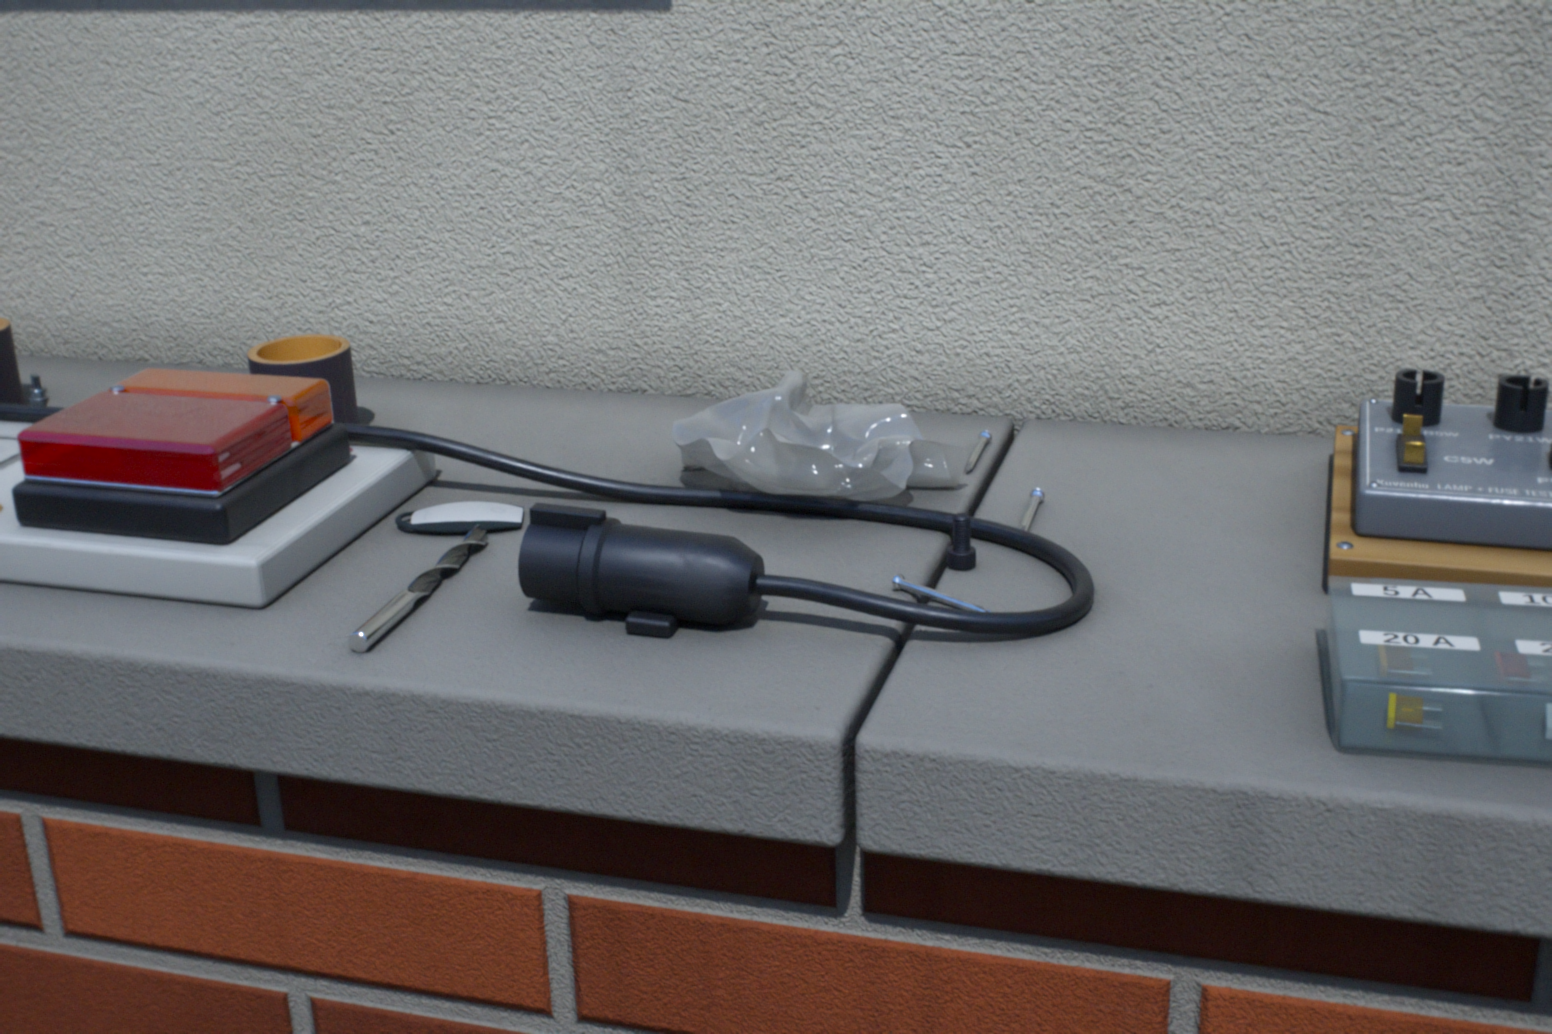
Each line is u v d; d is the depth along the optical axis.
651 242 1.041
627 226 1.042
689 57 0.997
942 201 0.985
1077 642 0.745
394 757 0.740
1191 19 0.917
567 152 1.036
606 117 1.022
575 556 0.765
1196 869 0.656
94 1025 0.888
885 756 0.675
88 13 1.091
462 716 0.723
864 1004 0.754
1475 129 0.897
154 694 0.764
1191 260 0.959
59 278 1.164
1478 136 0.898
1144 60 0.930
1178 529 0.854
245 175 1.099
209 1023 0.865
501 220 1.063
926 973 0.740
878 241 1.003
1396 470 0.801
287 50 1.063
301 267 1.111
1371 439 0.839
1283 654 0.729
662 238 1.038
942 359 1.017
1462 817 0.620
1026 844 0.672
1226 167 0.937
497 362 1.096
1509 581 0.754
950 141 0.973
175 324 1.151
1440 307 0.932
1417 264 0.928
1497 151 0.898
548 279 1.067
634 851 0.760
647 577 0.755
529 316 1.079
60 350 1.183
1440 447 0.826
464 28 1.027
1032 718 0.686
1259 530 0.850
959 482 0.920
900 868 0.726
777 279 1.028
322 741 0.747
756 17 0.979
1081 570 0.790
